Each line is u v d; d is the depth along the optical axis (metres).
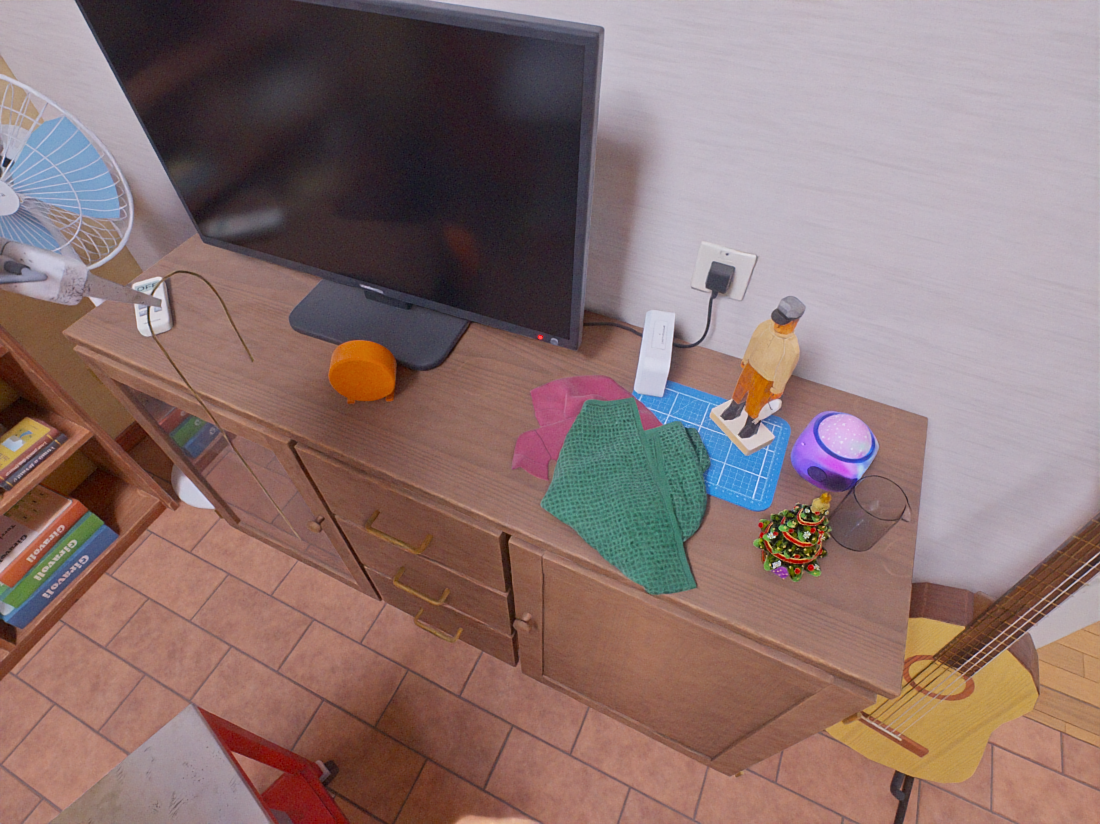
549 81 0.607
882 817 1.306
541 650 1.131
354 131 0.749
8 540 1.478
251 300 1.068
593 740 1.403
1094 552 0.805
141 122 0.890
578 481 0.804
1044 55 0.566
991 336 0.788
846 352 0.905
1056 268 0.695
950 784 1.343
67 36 1.148
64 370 1.643
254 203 0.928
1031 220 0.671
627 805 1.324
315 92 0.728
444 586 1.100
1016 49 0.571
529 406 0.915
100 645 1.544
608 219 0.917
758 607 0.722
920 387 0.893
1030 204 0.660
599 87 0.607
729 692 0.877
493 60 0.613
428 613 1.311
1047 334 0.754
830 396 0.925
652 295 0.988
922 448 0.864
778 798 1.330
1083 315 0.719
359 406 0.917
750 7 0.641
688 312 0.981
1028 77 0.582
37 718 1.435
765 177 0.766
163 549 1.706
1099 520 0.782
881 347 0.872
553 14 0.734
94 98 1.253
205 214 0.998
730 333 0.975
